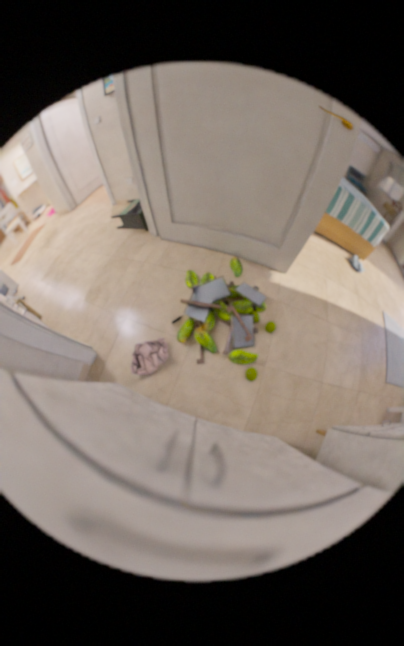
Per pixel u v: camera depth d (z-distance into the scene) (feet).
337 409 2.076
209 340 2.468
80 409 0.735
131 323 2.798
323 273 3.192
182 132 1.103
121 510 0.191
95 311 2.905
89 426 0.617
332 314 2.794
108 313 2.880
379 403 1.889
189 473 0.572
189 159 1.550
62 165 2.689
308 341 2.609
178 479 0.485
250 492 0.440
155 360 2.368
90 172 4.483
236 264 3.001
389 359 2.240
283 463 0.809
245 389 2.369
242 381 2.417
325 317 2.773
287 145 0.894
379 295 3.012
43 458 0.206
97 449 0.467
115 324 2.796
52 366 1.602
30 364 1.205
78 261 3.474
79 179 4.130
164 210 2.654
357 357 2.413
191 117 0.838
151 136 1.174
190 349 2.621
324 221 3.217
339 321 2.732
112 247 3.554
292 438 1.992
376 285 3.154
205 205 2.331
